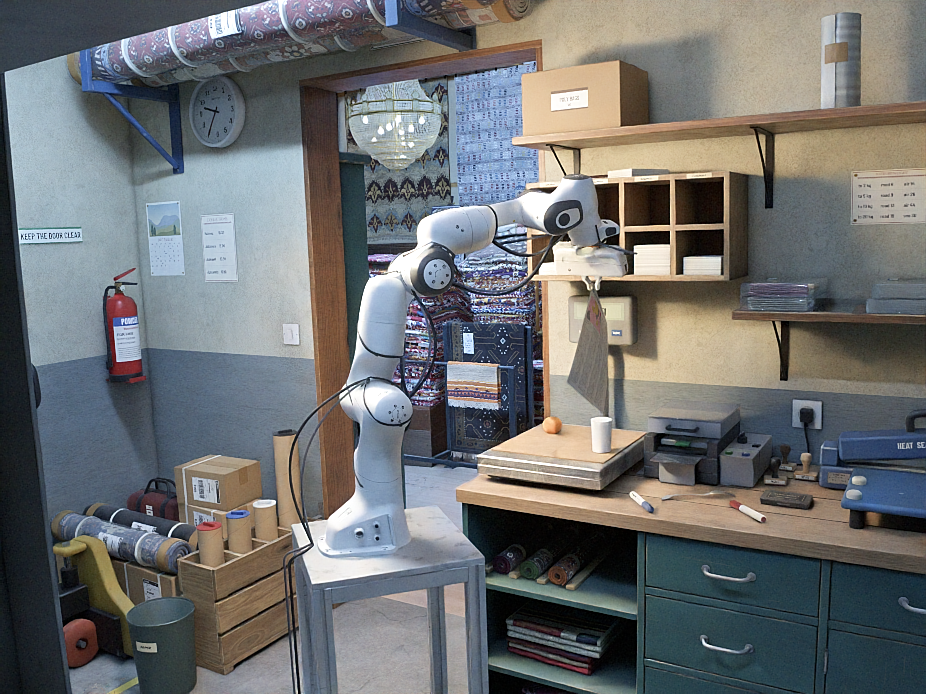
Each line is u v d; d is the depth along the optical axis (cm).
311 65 318.5
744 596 193.4
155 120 369.2
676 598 202.5
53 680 30.4
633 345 265.9
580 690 220.8
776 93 232.8
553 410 284.2
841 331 232.5
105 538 324.4
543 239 260.4
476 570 184.3
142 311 390.5
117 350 364.0
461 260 1256.7
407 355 564.2
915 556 171.3
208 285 365.1
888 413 228.8
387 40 288.3
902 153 218.1
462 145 1285.7
